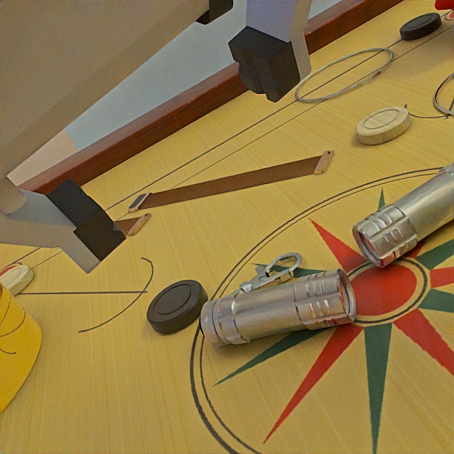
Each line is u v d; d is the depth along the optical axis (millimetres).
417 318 202
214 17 126
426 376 180
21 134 109
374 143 323
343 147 340
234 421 202
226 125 475
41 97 107
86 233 144
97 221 144
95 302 325
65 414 251
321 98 417
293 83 168
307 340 218
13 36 99
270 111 453
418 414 170
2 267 444
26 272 392
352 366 197
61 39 105
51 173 536
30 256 435
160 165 469
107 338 287
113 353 273
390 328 204
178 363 244
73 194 149
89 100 115
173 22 119
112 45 112
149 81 631
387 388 183
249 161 389
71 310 330
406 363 188
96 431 232
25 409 269
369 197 281
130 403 237
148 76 629
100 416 239
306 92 450
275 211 314
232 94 526
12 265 437
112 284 333
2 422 269
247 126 449
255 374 216
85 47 108
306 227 285
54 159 639
